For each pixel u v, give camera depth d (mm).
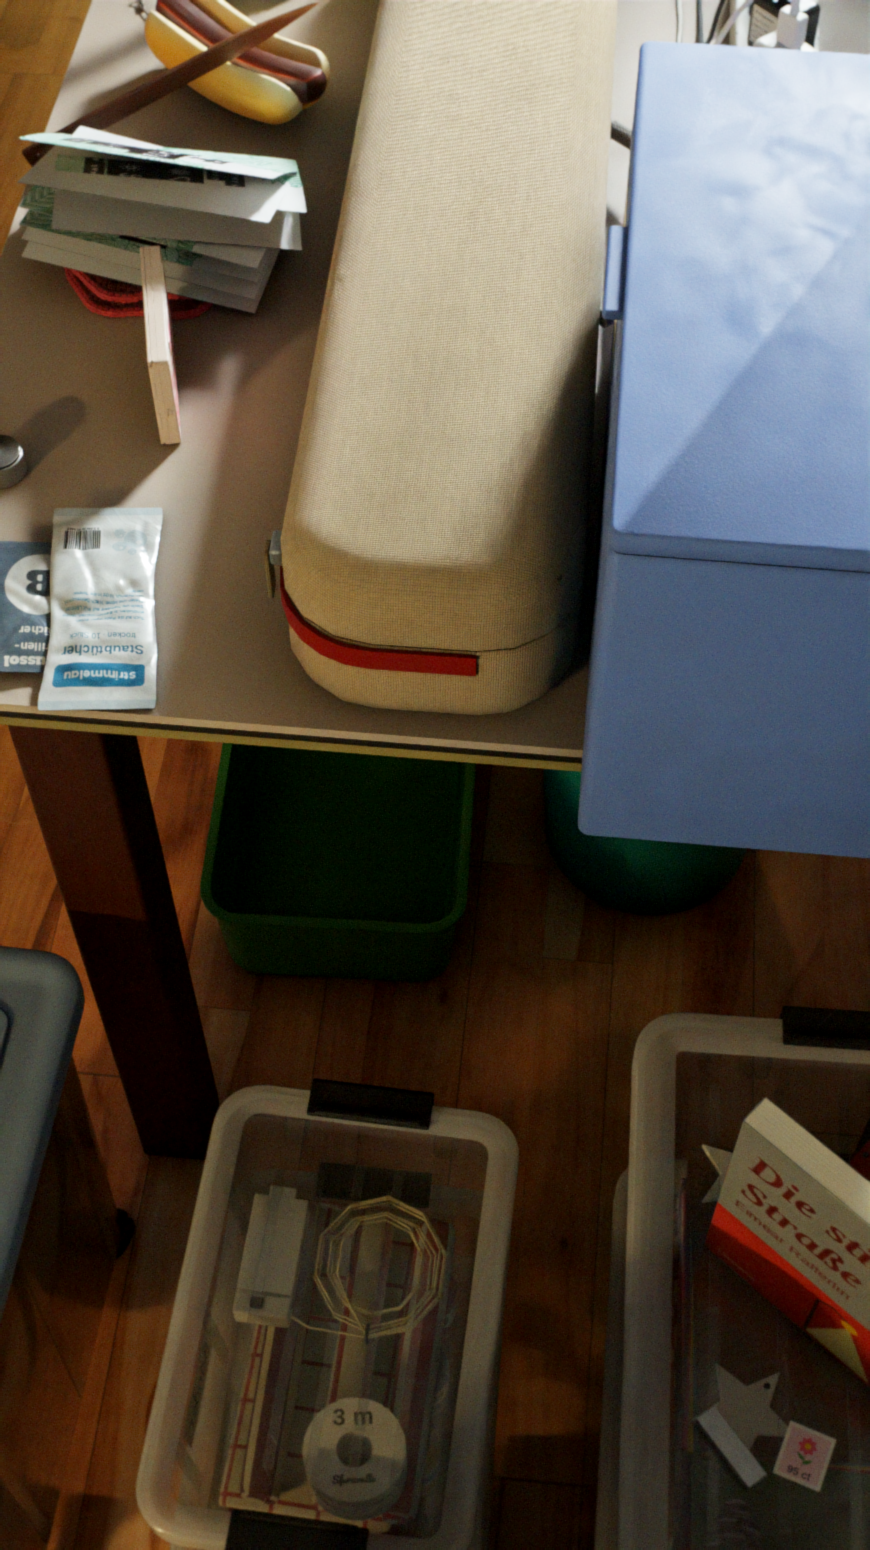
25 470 1080
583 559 936
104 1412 1510
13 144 2423
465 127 1095
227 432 1099
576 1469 1483
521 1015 1711
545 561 912
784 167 889
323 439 957
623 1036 1699
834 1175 925
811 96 920
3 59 2527
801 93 922
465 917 1769
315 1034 1701
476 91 1114
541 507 926
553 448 951
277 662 1003
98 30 1324
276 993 1724
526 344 991
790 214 870
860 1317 984
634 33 1319
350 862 1800
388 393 971
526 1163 1630
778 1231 993
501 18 1156
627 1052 1690
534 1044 1694
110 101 1277
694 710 847
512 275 1022
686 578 775
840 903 1776
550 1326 1549
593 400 998
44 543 1045
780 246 857
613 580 781
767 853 1808
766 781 886
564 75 1123
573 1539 1453
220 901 1694
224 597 1028
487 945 1752
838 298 837
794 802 898
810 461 781
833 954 1745
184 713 984
